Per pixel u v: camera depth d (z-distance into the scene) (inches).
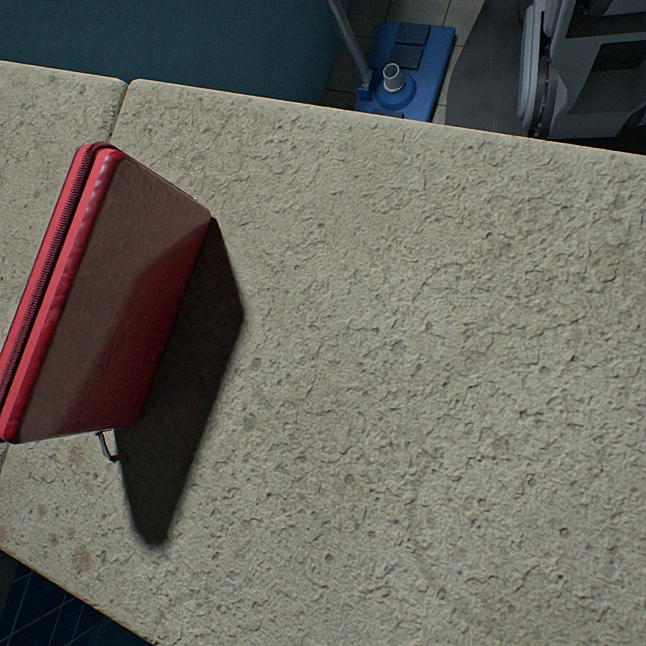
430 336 8.42
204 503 9.26
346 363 8.80
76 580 9.88
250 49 33.66
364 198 9.12
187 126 10.55
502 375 7.99
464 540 7.83
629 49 22.48
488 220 8.39
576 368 7.68
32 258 11.38
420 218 8.75
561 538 7.43
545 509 7.55
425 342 8.43
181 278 9.60
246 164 9.98
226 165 10.12
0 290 11.54
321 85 46.00
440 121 43.30
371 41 46.38
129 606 9.45
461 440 8.04
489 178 8.47
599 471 7.40
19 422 7.08
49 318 7.08
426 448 8.19
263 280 9.52
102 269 7.60
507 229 8.27
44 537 10.24
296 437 8.89
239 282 9.67
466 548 7.81
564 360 7.74
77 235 7.12
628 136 32.43
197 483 9.36
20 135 12.03
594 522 7.33
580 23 19.71
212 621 8.91
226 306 9.68
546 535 7.50
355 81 46.32
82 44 21.61
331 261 9.15
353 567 8.29
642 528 7.14
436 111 43.53
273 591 8.64
